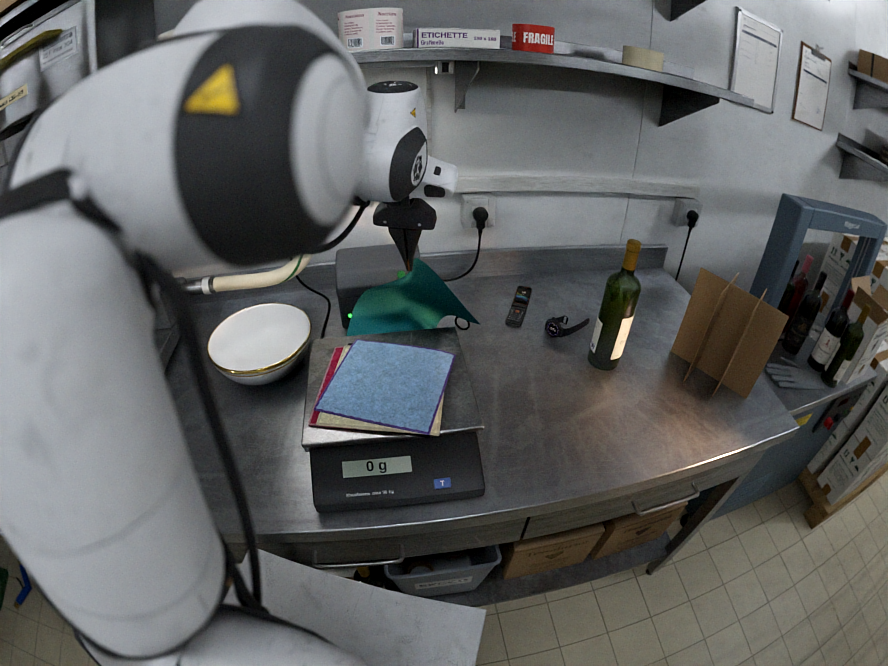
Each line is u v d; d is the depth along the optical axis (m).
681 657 1.041
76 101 0.113
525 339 1.015
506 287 1.195
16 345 0.079
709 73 0.944
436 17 0.819
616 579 1.337
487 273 1.235
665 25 0.854
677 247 1.321
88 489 0.099
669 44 0.890
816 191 1.235
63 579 0.094
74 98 0.115
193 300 1.128
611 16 0.841
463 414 0.720
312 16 0.212
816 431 1.103
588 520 0.791
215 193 0.119
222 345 0.916
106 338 0.110
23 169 0.117
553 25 0.855
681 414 0.817
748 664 0.936
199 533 0.156
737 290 0.776
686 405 0.836
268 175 0.121
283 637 0.212
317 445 0.668
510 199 1.145
